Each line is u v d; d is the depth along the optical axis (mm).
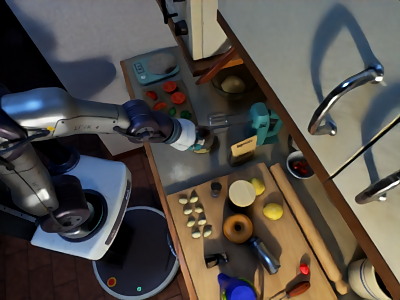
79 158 748
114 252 1230
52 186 486
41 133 339
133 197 1819
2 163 328
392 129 236
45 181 447
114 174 723
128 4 1016
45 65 2501
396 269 285
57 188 543
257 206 847
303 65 332
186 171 935
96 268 1376
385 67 223
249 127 903
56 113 338
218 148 981
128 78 1169
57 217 514
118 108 427
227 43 740
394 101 225
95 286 1542
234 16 481
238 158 880
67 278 1565
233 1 464
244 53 488
